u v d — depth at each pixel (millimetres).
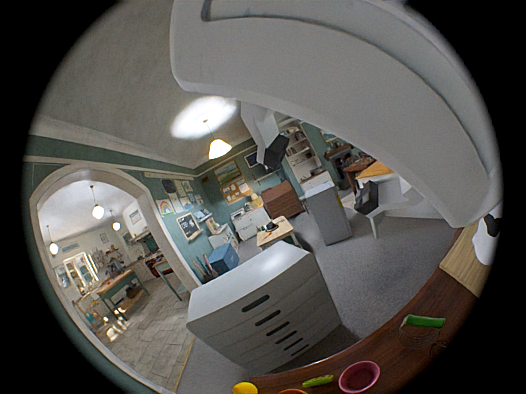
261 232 2719
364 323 685
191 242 2593
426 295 153
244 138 4574
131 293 2437
